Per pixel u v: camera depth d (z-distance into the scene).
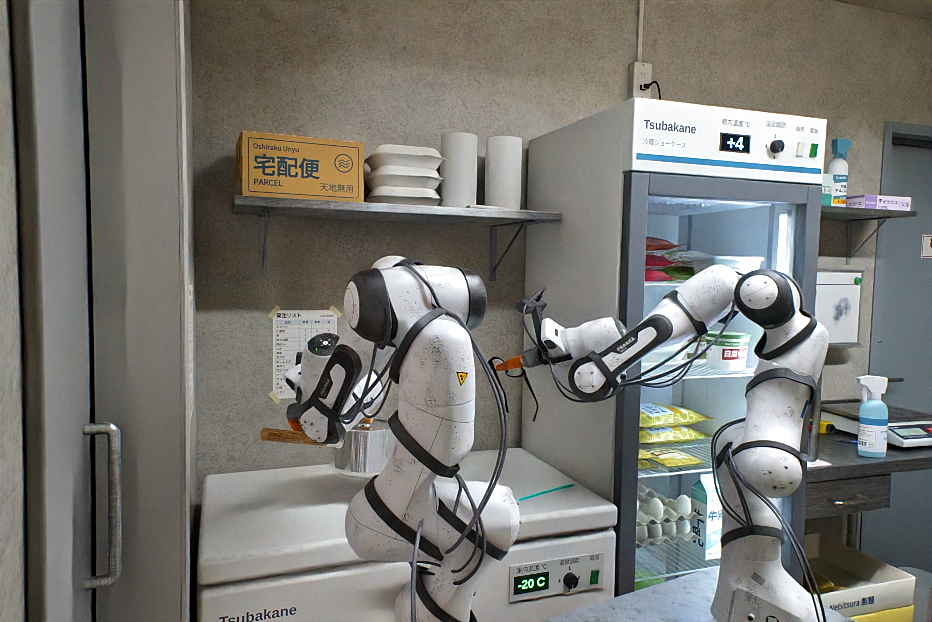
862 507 2.054
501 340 2.138
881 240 2.689
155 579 1.105
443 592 0.931
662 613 1.372
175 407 1.096
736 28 2.376
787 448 1.236
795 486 1.229
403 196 1.747
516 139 1.930
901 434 2.233
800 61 2.487
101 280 1.046
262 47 1.824
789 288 1.279
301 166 1.641
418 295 0.932
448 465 0.907
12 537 0.210
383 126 1.955
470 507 0.934
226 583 1.309
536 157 2.033
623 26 2.215
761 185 1.703
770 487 1.225
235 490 1.654
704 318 1.402
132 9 1.037
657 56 2.270
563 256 1.876
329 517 1.484
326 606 1.362
